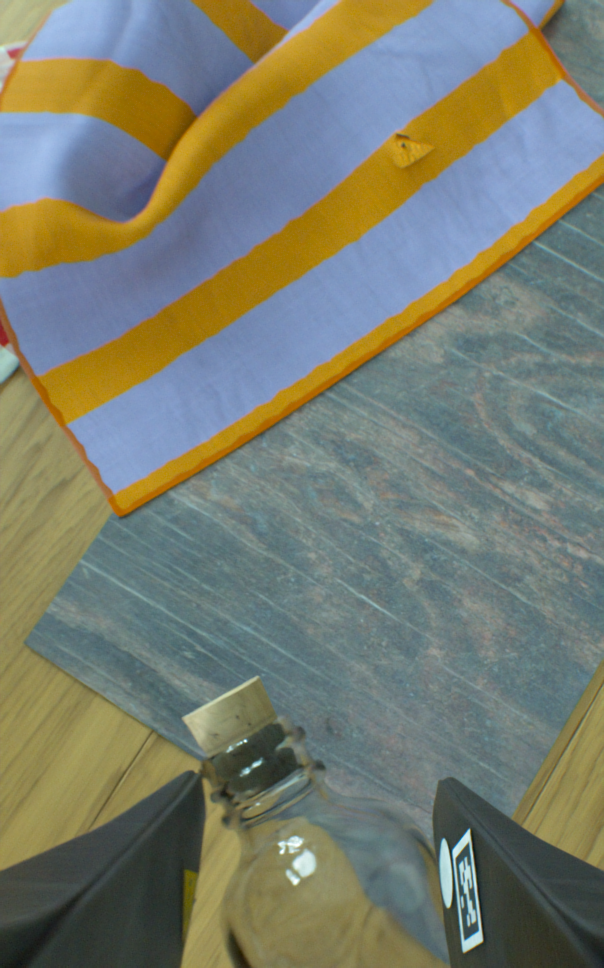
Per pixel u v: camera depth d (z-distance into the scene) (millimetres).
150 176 415
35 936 71
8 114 401
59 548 409
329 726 382
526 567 389
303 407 412
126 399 420
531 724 376
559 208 422
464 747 376
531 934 86
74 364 424
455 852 124
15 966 67
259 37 436
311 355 416
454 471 401
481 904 109
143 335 426
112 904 90
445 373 411
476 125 428
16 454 421
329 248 427
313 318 420
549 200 423
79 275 403
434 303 417
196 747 384
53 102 397
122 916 95
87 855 94
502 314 415
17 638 402
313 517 401
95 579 403
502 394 407
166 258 413
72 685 396
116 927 92
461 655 384
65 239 390
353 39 425
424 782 374
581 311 412
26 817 385
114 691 392
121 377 423
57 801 386
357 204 427
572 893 85
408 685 383
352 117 422
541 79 433
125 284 413
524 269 418
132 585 401
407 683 383
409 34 430
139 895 102
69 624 399
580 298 413
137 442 414
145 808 116
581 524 392
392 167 420
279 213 429
